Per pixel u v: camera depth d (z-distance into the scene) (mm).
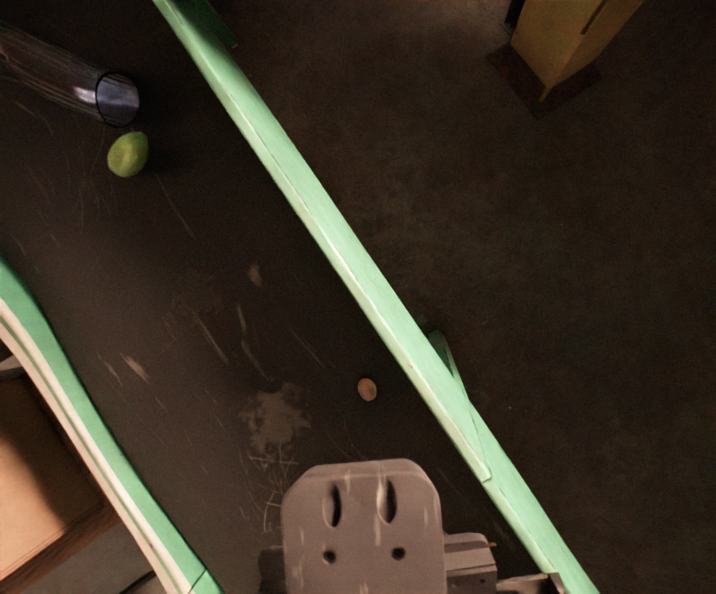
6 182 490
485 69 1135
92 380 488
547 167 1128
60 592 758
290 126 1238
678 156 1063
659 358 1108
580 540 1176
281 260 437
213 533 475
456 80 1151
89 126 467
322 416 441
